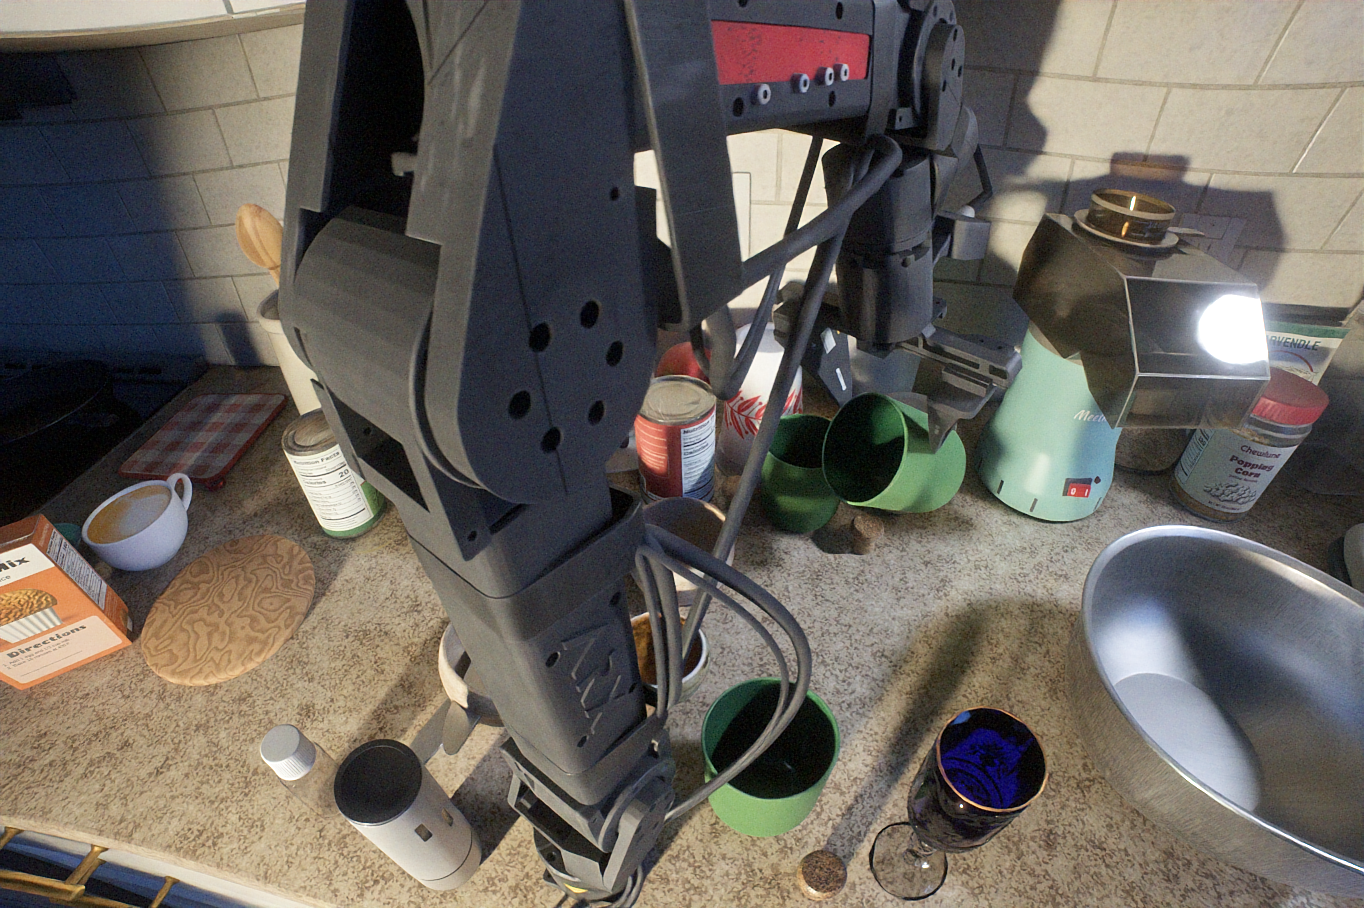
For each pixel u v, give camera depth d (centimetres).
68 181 74.0
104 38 39.9
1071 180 57.4
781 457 61.7
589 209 11.6
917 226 31.6
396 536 61.0
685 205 12.9
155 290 83.8
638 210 12.7
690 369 72.4
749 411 60.8
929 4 23.3
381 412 12.8
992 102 54.5
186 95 64.5
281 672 48.3
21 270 85.3
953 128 28.3
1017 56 51.5
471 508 14.1
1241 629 42.6
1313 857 26.5
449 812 32.7
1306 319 60.9
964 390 35.5
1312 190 53.2
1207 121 51.3
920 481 42.5
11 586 41.9
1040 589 52.6
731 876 36.2
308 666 48.9
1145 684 43.8
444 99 10.0
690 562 21.5
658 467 58.8
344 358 12.9
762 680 38.0
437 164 10.3
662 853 37.6
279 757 34.2
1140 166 55.2
